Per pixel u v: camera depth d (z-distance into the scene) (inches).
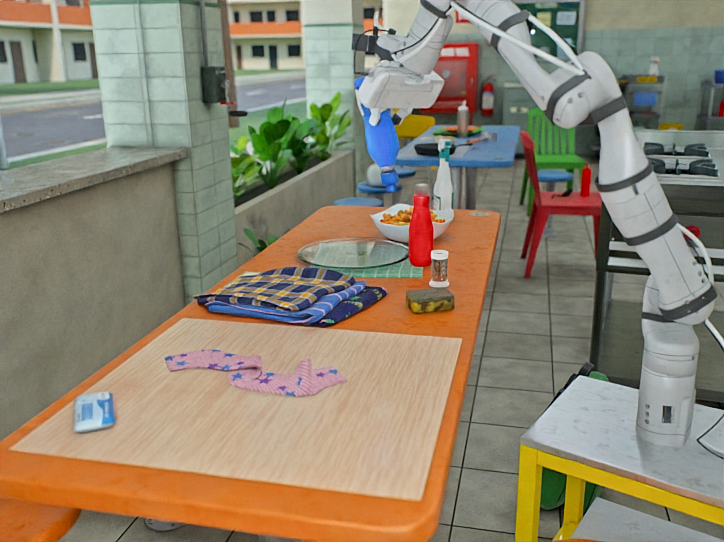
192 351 52.62
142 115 123.56
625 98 340.26
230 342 54.66
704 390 101.62
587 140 349.63
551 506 80.52
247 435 41.28
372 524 33.44
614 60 336.62
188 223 127.55
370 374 48.83
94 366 105.21
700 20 323.83
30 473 38.03
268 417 43.28
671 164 106.79
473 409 105.18
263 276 66.16
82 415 42.23
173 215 126.10
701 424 55.11
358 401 45.08
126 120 124.53
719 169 104.54
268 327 57.54
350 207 102.11
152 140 123.92
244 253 150.60
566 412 57.18
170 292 126.52
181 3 117.16
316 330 56.75
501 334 132.80
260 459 38.81
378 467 37.88
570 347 126.54
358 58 235.29
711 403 106.00
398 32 355.49
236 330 57.02
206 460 38.81
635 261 99.40
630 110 325.93
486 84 348.44
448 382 47.47
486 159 145.17
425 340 54.44
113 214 107.90
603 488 85.90
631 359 111.50
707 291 48.32
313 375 48.37
